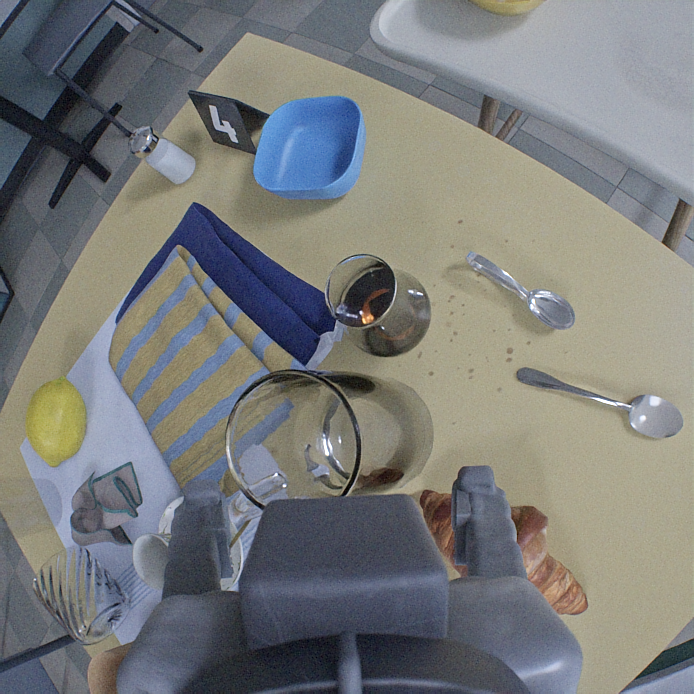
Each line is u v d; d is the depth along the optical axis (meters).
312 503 0.091
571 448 0.327
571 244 0.347
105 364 0.486
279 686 0.051
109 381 0.481
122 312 0.457
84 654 1.366
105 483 0.463
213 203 0.467
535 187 0.362
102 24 1.653
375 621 0.061
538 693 0.062
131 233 0.503
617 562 0.300
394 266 0.393
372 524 0.079
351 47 1.337
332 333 0.397
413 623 0.061
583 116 0.351
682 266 0.314
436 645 0.060
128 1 1.217
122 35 1.773
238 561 0.389
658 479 0.300
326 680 0.051
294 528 0.079
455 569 0.308
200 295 0.406
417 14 0.420
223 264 0.410
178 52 1.621
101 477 0.464
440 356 0.370
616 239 0.335
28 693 0.562
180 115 0.510
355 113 0.396
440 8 0.413
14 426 0.539
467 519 0.158
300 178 0.430
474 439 0.352
